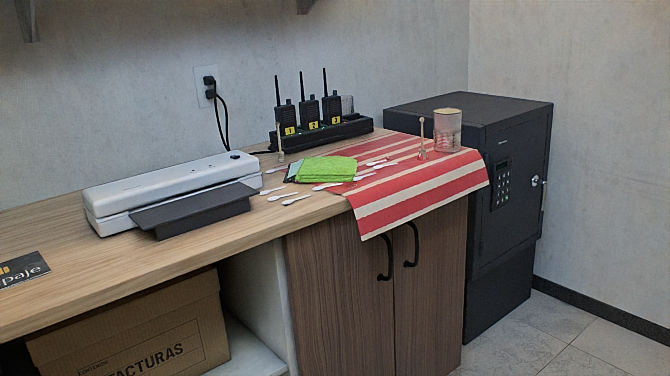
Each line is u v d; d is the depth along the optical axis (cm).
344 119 153.2
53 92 114.4
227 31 138.5
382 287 123.5
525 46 187.0
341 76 168.5
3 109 108.6
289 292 106.0
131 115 127.5
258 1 142.2
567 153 185.5
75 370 92.5
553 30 176.3
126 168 130.1
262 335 120.8
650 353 170.0
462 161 125.9
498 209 169.3
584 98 174.3
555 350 176.2
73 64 115.7
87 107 120.2
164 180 99.8
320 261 107.7
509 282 191.9
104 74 120.8
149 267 82.0
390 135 150.4
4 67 106.7
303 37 155.0
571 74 175.7
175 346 105.7
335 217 107.3
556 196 194.3
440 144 129.2
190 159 141.1
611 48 162.0
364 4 167.0
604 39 163.0
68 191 122.1
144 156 132.4
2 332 68.3
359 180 114.9
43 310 71.4
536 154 176.9
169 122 134.5
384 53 178.3
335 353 118.5
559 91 181.2
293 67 155.4
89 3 114.5
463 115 165.2
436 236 132.7
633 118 162.6
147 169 133.8
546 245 204.2
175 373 107.3
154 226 89.2
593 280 191.0
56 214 107.4
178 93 134.1
